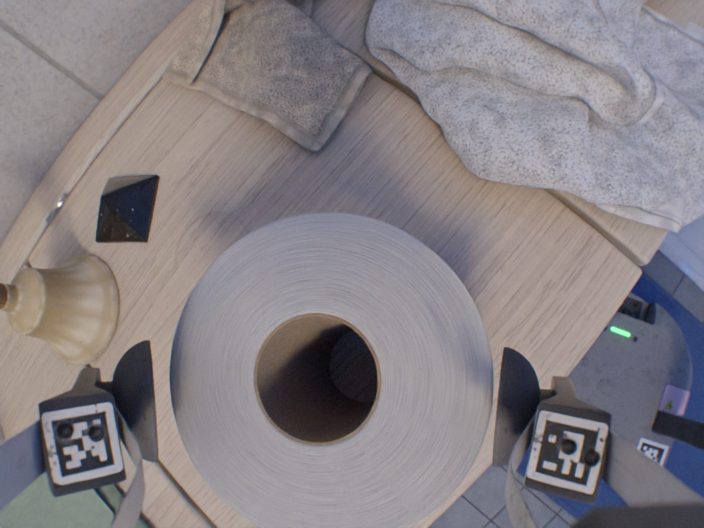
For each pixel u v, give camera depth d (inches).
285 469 4.86
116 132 11.63
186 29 11.70
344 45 10.22
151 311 10.05
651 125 7.50
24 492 9.51
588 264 8.01
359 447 4.73
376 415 4.76
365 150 9.53
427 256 4.95
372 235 5.15
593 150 7.24
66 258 11.09
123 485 9.42
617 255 7.89
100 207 9.92
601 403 23.38
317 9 10.67
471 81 8.20
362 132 9.63
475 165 7.94
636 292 29.54
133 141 11.24
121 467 3.50
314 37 9.64
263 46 9.82
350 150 9.61
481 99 7.93
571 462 3.42
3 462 2.46
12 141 10.34
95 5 9.62
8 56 8.67
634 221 7.91
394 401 4.74
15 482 2.57
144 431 4.10
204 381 5.30
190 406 5.28
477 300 8.41
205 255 9.97
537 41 7.15
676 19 8.36
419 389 4.70
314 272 5.23
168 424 9.42
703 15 8.21
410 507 4.47
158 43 11.88
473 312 4.72
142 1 10.69
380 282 5.02
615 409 23.08
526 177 7.39
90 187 11.34
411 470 4.55
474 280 8.49
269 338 5.23
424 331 4.81
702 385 26.85
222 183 10.23
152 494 9.20
